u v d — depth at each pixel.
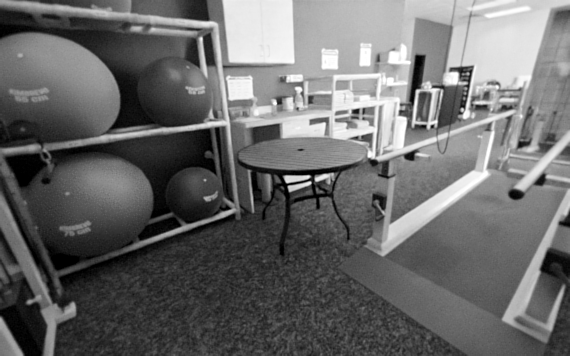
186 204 2.031
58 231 1.467
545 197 2.454
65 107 1.359
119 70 2.016
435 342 1.194
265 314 1.387
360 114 3.890
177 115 1.803
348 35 3.486
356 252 1.813
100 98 1.488
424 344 1.187
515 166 3.433
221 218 2.445
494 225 2.037
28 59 1.257
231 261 1.827
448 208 2.339
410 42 8.996
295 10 2.873
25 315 1.098
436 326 1.262
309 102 3.347
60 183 1.478
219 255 1.900
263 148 2.064
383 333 1.249
